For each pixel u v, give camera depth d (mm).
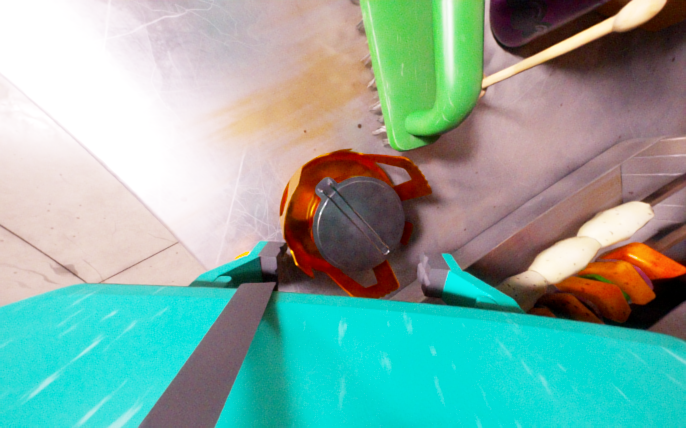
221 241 180
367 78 191
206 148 164
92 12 137
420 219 240
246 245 187
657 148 288
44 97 138
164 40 147
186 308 68
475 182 254
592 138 297
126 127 149
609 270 256
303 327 62
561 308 245
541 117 264
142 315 65
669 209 310
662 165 293
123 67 144
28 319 65
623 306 244
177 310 67
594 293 246
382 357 56
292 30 167
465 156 242
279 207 189
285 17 164
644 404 53
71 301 70
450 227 256
